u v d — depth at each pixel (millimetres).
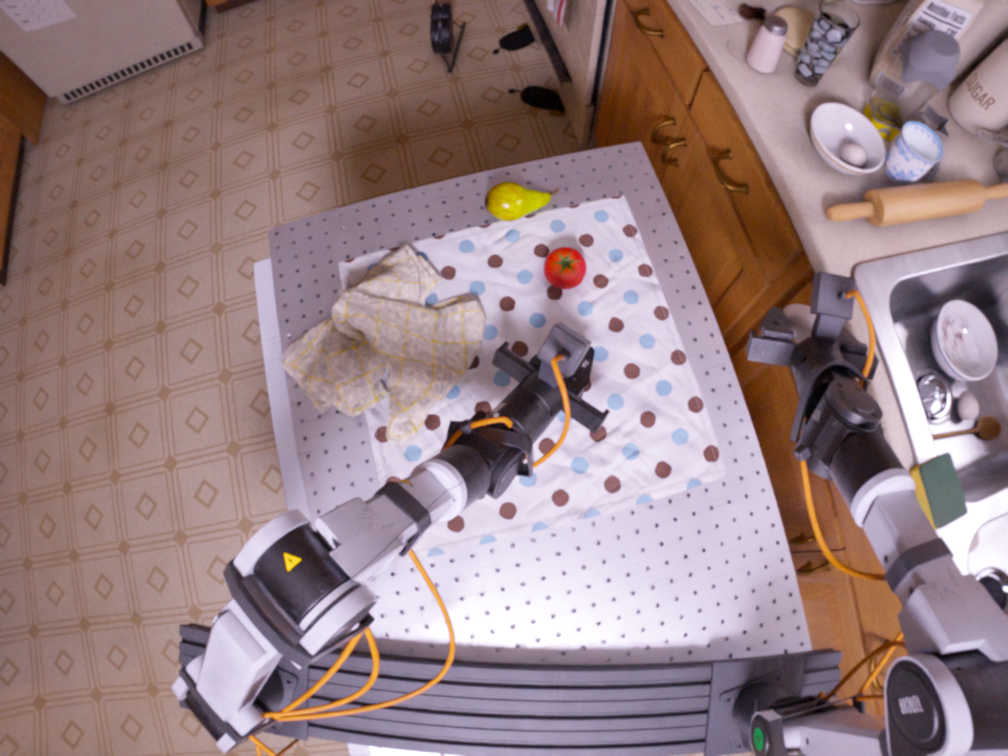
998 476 777
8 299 1852
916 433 720
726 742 623
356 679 666
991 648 277
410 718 652
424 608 729
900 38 786
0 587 1548
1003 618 290
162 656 1497
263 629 390
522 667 678
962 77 903
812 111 880
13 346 1794
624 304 833
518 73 2027
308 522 434
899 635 487
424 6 2155
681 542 743
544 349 651
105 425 1701
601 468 772
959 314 937
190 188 1938
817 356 541
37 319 1821
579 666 690
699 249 1262
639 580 732
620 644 709
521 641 715
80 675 1471
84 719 1433
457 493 535
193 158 1977
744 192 987
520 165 902
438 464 540
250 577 415
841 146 854
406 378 762
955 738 258
